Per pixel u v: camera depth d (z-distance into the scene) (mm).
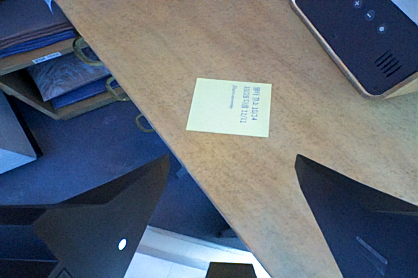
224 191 196
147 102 230
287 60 252
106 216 76
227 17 278
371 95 223
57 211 57
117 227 83
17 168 1068
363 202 72
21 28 717
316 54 256
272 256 176
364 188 81
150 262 641
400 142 214
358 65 227
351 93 236
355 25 213
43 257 58
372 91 222
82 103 1103
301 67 248
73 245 63
